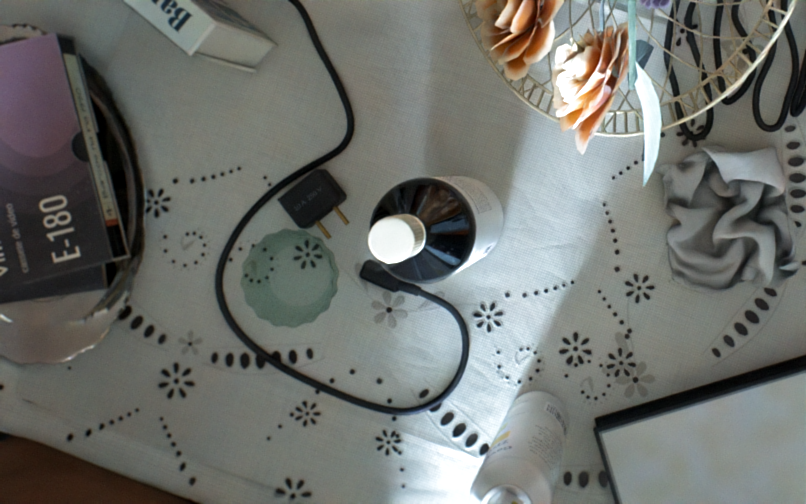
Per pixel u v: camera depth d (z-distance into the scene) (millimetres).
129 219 762
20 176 720
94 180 727
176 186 766
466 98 767
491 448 614
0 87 721
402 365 752
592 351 749
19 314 760
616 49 478
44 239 719
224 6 743
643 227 755
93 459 749
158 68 774
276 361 749
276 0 775
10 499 679
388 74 769
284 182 758
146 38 776
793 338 746
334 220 761
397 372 752
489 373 750
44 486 705
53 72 724
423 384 750
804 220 752
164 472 747
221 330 757
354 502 746
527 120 763
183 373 758
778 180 712
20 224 719
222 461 751
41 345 750
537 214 758
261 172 766
